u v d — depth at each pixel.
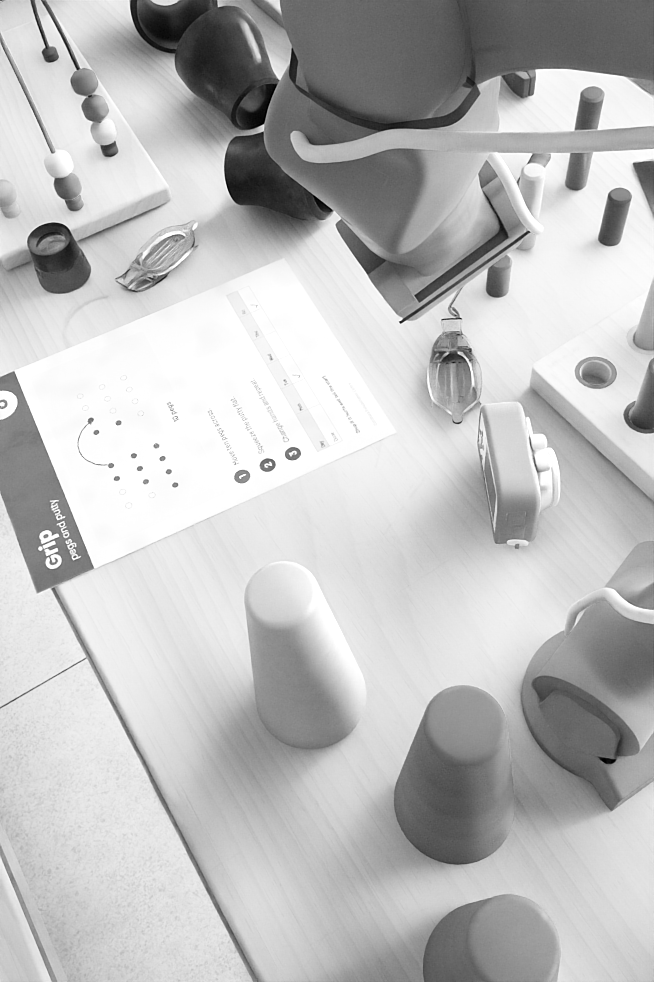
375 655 0.670
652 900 0.577
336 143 0.350
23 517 0.757
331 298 0.836
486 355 0.788
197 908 1.301
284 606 0.510
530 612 0.674
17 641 1.525
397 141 0.307
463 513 0.718
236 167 0.852
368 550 0.711
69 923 1.309
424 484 0.734
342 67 0.302
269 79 0.904
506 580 0.688
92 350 0.835
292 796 0.629
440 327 0.807
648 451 0.697
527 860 0.595
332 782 0.630
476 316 0.809
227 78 0.905
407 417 0.766
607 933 0.571
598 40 0.259
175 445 0.776
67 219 0.887
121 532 0.741
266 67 0.911
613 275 0.815
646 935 0.568
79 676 1.484
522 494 0.644
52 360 0.834
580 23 0.259
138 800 1.380
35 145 0.943
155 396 0.803
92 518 0.750
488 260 0.521
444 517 0.718
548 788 0.614
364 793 0.625
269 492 0.745
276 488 0.746
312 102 0.340
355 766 0.634
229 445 0.771
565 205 0.860
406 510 0.724
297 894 0.599
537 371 0.742
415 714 0.647
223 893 0.604
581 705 0.513
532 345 0.788
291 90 0.351
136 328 0.842
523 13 0.268
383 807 0.619
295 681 0.558
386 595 0.692
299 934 0.588
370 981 0.571
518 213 0.484
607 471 0.723
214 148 0.946
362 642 0.676
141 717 0.666
